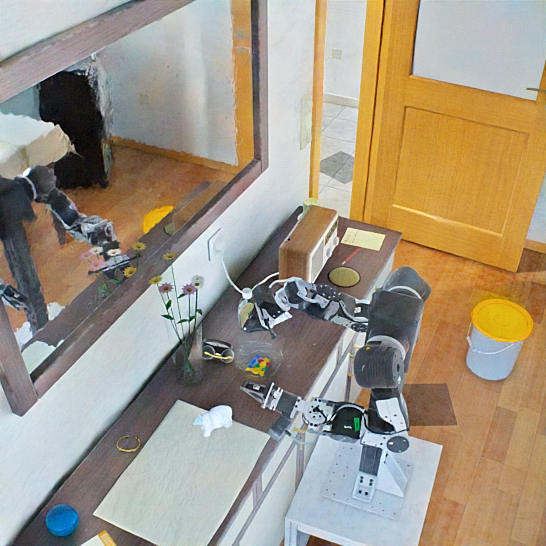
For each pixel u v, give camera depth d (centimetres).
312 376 198.0
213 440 179.7
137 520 160.6
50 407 158.6
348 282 231.7
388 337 155.7
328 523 198.6
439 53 316.8
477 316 296.2
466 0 295.9
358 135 367.6
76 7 127.5
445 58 316.8
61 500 165.3
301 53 234.2
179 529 158.8
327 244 233.7
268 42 208.1
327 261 241.6
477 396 297.5
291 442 197.7
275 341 209.7
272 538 212.6
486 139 329.8
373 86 345.9
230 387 194.9
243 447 177.7
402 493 203.3
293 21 220.3
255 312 194.6
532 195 334.0
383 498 204.0
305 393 192.9
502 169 334.9
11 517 156.1
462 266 371.7
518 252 357.2
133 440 180.1
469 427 284.0
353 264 240.1
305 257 217.2
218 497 165.7
